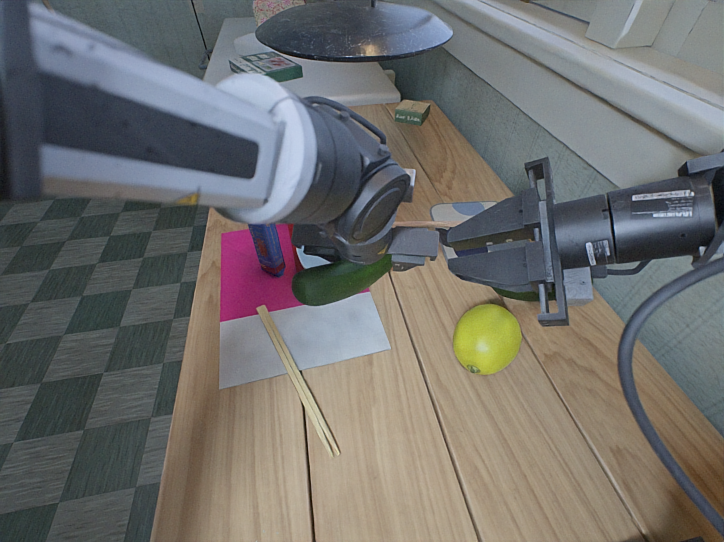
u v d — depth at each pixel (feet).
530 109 2.038
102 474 3.751
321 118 0.483
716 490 1.121
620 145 1.500
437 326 1.559
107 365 4.640
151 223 6.710
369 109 3.213
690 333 1.380
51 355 4.745
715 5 1.395
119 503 3.569
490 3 2.405
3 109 0.186
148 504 3.563
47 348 4.821
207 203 0.365
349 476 1.150
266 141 0.390
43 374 4.553
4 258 6.053
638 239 0.811
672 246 0.793
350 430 1.251
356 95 3.466
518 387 1.361
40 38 0.199
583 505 1.094
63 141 0.226
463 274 1.062
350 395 1.340
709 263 0.457
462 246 1.147
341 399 1.330
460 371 1.408
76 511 3.523
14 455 3.883
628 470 1.161
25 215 6.892
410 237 1.132
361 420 1.275
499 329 1.272
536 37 1.804
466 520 1.068
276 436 1.238
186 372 1.408
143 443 3.967
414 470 1.162
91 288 5.574
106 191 0.268
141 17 5.793
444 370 1.411
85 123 0.234
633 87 1.324
